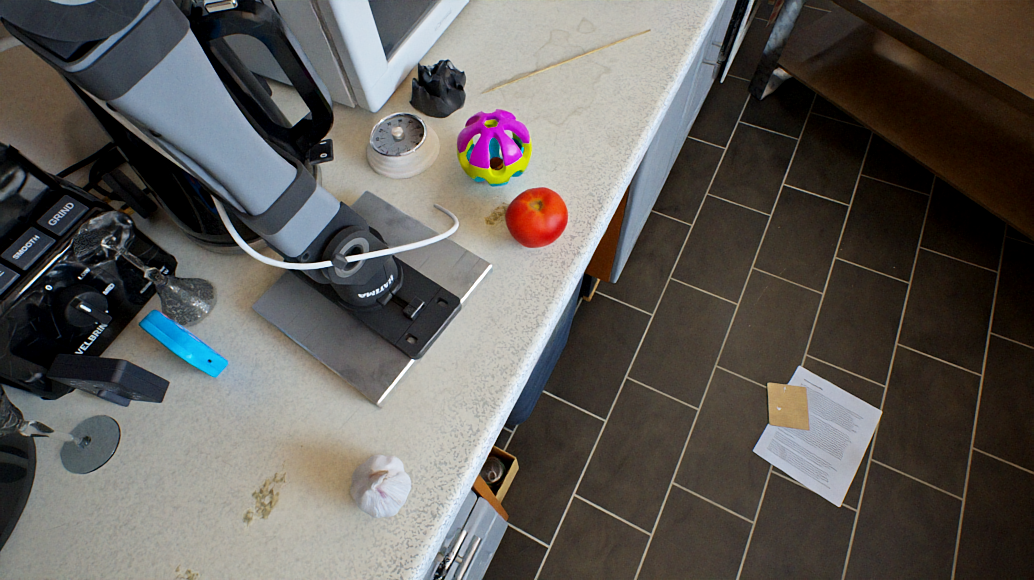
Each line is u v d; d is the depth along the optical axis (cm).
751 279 155.0
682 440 135.9
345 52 59.4
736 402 139.3
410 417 50.9
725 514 127.4
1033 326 142.8
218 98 28.5
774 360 143.6
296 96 72.0
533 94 69.0
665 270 158.3
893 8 138.1
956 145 151.4
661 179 141.5
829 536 123.8
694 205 168.0
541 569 124.9
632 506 129.7
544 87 69.4
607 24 74.1
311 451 50.1
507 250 58.5
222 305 58.0
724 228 163.4
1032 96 121.8
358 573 45.1
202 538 47.2
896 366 140.5
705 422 137.5
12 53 56.9
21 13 19.6
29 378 49.5
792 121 180.6
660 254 160.9
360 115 69.5
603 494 131.4
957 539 121.8
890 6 138.6
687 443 135.5
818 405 137.2
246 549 46.6
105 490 49.8
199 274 60.0
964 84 161.2
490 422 50.2
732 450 133.9
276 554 46.2
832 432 134.1
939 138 152.9
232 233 38.7
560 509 130.6
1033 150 148.7
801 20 202.5
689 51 70.8
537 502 131.7
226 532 47.3
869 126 156.8
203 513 48.2
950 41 131.4
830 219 162.2
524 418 136.9
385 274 50.9
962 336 142.9
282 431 51.1
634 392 142.4
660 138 105.3
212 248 59.6
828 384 139.3
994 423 132.5
